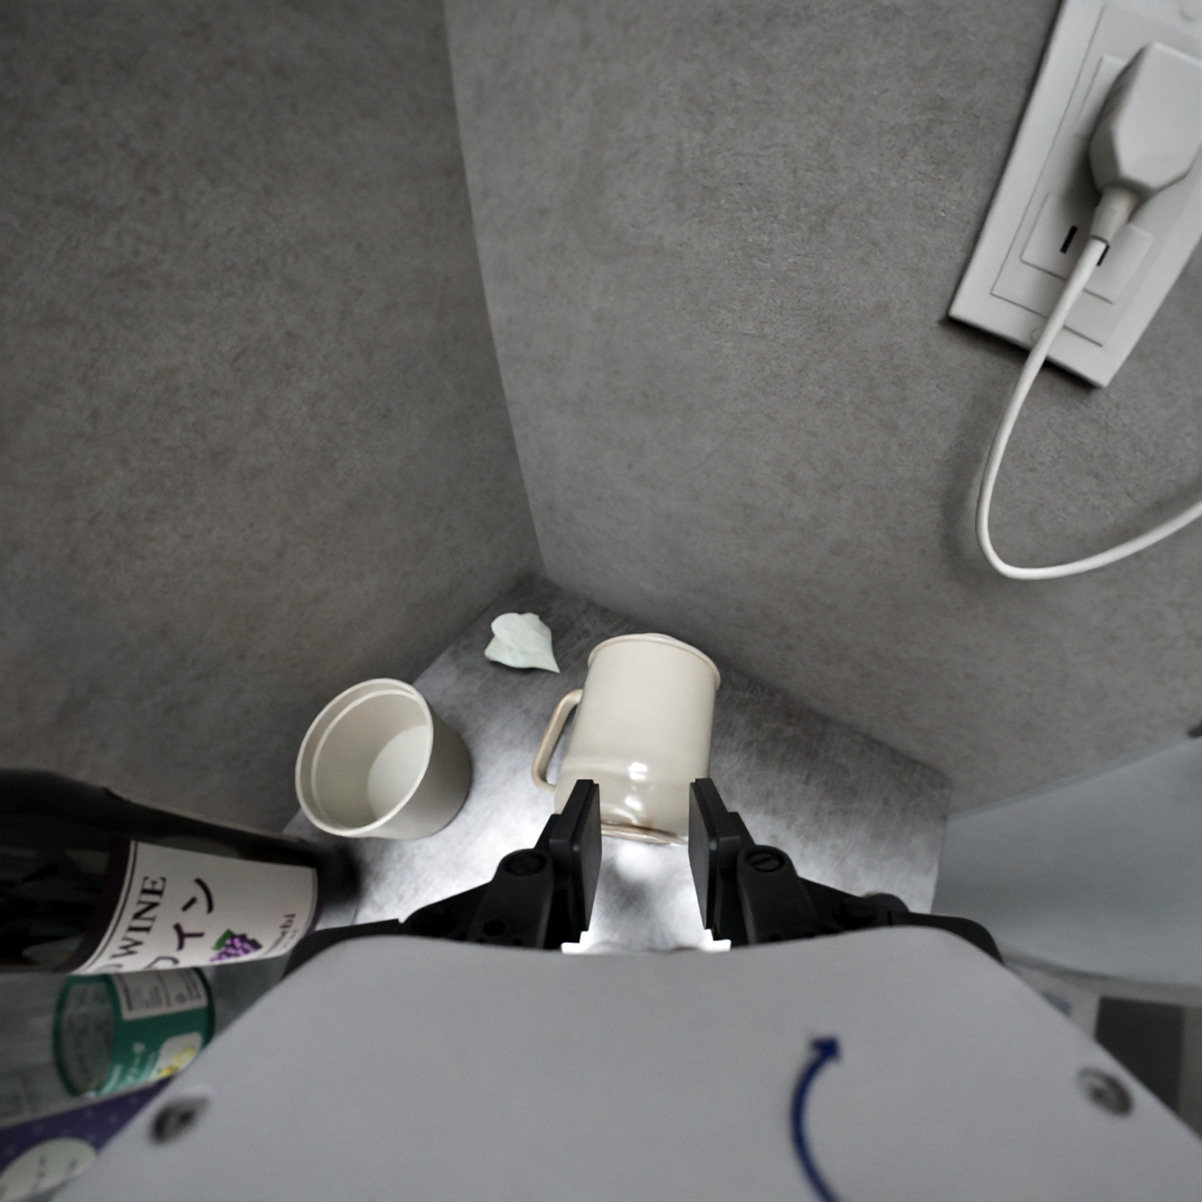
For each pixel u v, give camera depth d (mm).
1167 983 287
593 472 252
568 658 298
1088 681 147
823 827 225
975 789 271
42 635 53
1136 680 125
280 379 109
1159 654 109
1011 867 331
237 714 151
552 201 116
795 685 313
